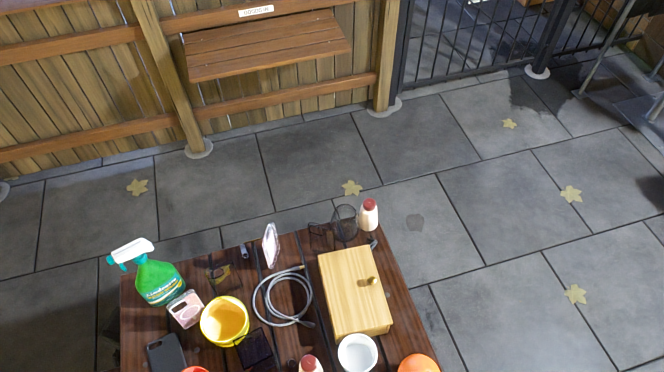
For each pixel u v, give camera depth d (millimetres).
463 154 2503
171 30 1953
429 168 2445
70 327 1933
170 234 2213
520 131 2603
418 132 2609
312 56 1875
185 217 2273
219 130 2549
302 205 2313
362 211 1272
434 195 2335
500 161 2467
